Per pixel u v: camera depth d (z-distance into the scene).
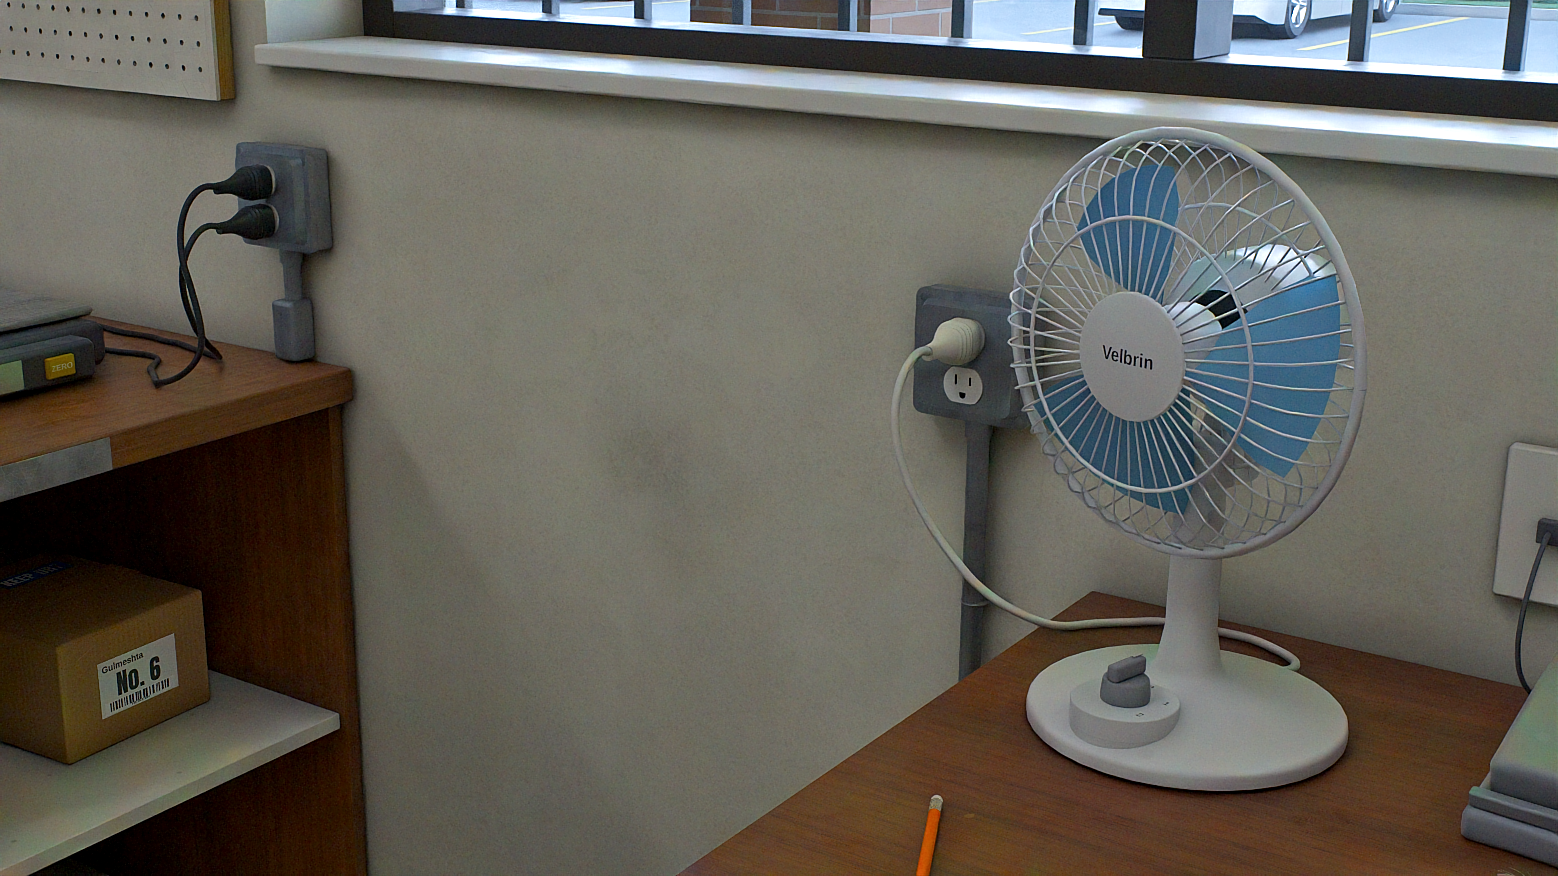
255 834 2.188
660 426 1.743
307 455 1.989
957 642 1.615
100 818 1.821
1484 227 1.298
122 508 2.188
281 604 2.068
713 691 1.780
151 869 2.320
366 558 2.008
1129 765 1.195
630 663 1.831
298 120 1.915
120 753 1.956
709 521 1.736
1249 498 1.438
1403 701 1.323
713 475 1.721
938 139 1.516
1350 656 1.399
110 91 2.066
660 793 1.848
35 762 1.935
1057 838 1.129
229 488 2.072
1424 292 1.330
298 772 2.118
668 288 1.701
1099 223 1.165
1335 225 1.354
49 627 1.937
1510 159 1.259
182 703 2.043
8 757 1.945
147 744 1.977
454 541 1.928
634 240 1.710
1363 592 1.405
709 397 1.704
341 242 1.920
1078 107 1.438
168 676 2.020
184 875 2.285
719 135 1.633
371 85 1.848
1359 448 1.382
